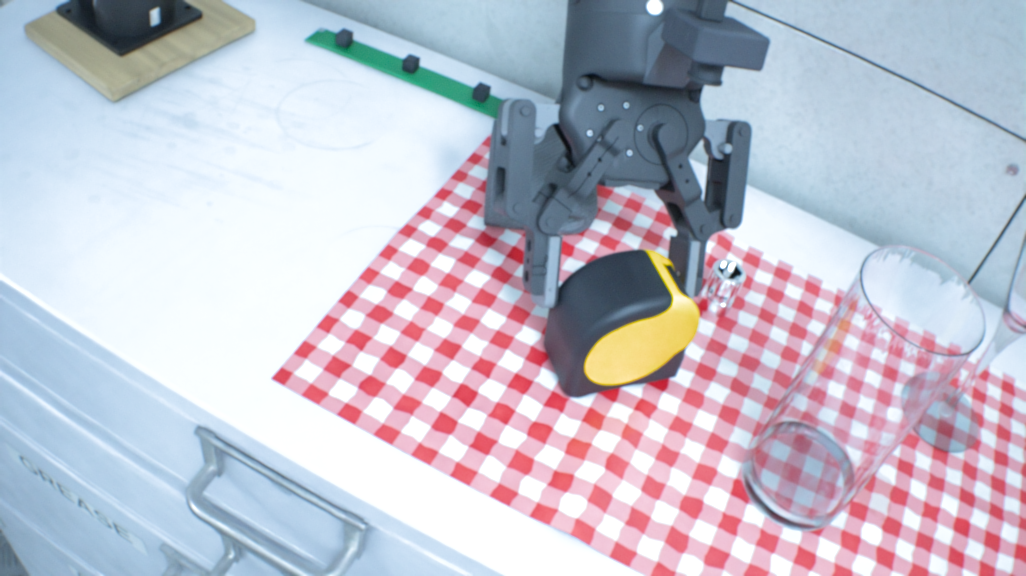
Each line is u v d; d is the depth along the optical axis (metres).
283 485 0.454
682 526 0.448
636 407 0.491
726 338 0.537
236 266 0.516
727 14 0.581
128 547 0.705
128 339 0.469
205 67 0.639
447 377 0.487
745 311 0.556
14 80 0.601
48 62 0.620
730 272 0.541
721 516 0.455
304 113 0.619
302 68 0.654
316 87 0.641
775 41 0.578
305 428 0.452
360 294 0.515
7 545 1.273
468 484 0.446
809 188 0.638
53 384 0.547
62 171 0.545
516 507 0.441
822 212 0.646
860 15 0.537
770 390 0.516
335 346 0.488
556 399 0.488
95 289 0.487
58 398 0.557
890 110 0.569
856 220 0.636
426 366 0.489
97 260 0.502
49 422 0.601
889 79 0.556
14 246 0.498
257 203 0.553
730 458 0.479
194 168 0.565
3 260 0.489
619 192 0.613
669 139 0.457
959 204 0.587
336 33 0.668
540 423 0.477
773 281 0.580
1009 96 0.519
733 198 0.485
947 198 0.589
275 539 0.525
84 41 0.623
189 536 0.603
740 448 0.485
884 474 0.486
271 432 0.447
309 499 0.451
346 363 0.482
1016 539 0.467
